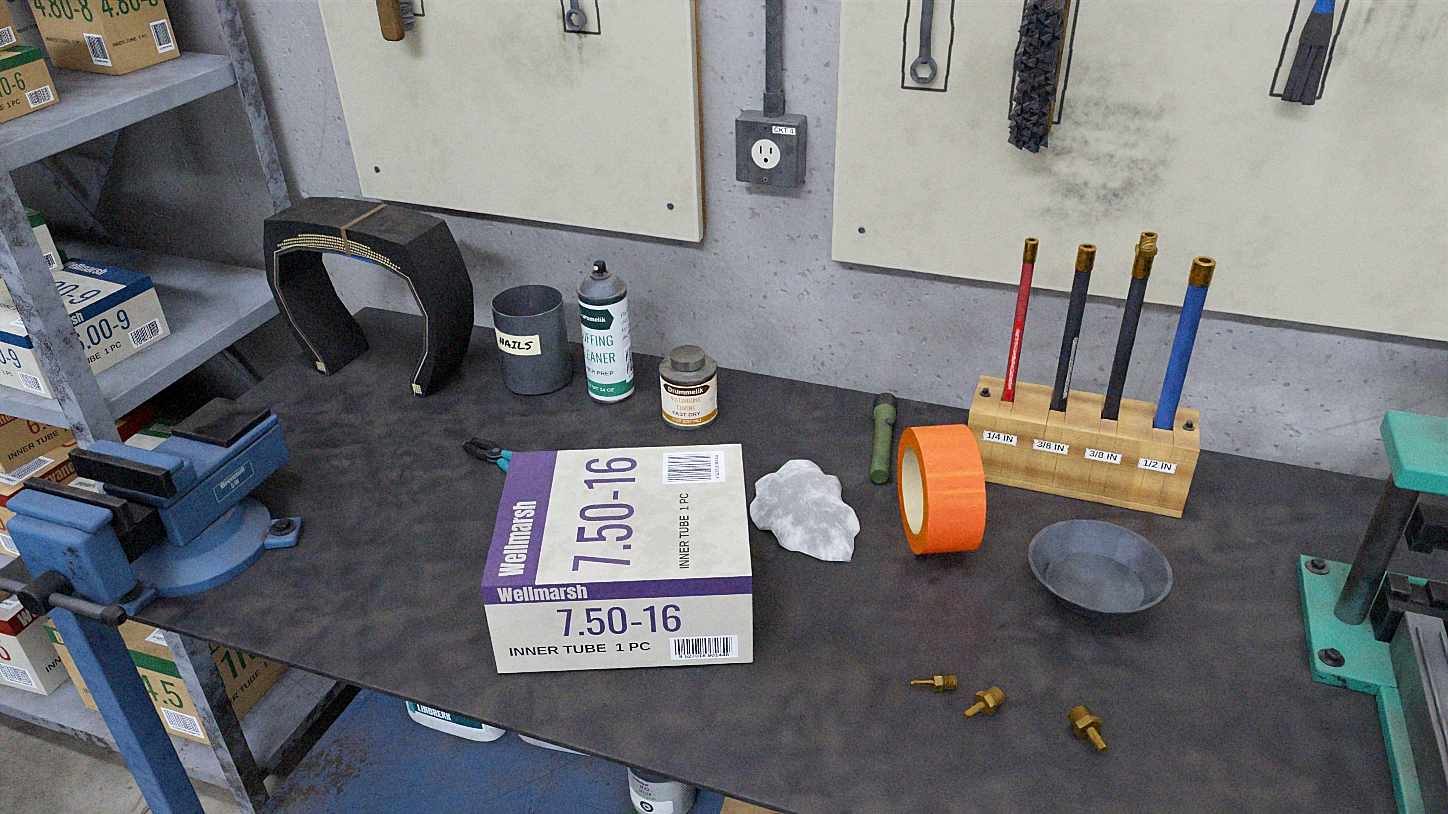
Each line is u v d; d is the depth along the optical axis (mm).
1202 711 1008
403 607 1148
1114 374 1219
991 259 1320
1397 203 1130
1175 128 1166
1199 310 1145
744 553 1028
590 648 1047
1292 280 1209
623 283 1424
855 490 1305
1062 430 1240
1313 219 1167
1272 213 1178
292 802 1691
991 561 1191
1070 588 1132
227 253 1845
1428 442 960
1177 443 1205
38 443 1723
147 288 1543
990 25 1175
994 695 1005
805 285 1479
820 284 1470
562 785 1707
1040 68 1112
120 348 1523
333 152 1644
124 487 1123
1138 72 1149
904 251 1355
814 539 1198
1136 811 918
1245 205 1184
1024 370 1431
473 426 1442
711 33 1332
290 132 1652
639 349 1642
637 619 1028
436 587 1173
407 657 1086
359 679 1062
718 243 1491
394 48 1458
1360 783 939
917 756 970
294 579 1189
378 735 1799
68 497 1068
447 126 1496
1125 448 1223
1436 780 881
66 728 1965
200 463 1179
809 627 1110
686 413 1408
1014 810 921
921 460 1133
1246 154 1155
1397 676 1010
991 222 1295
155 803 1465
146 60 1515
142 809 1944
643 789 1603
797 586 1163
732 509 1085
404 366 1581
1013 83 1199
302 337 1540
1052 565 1163
